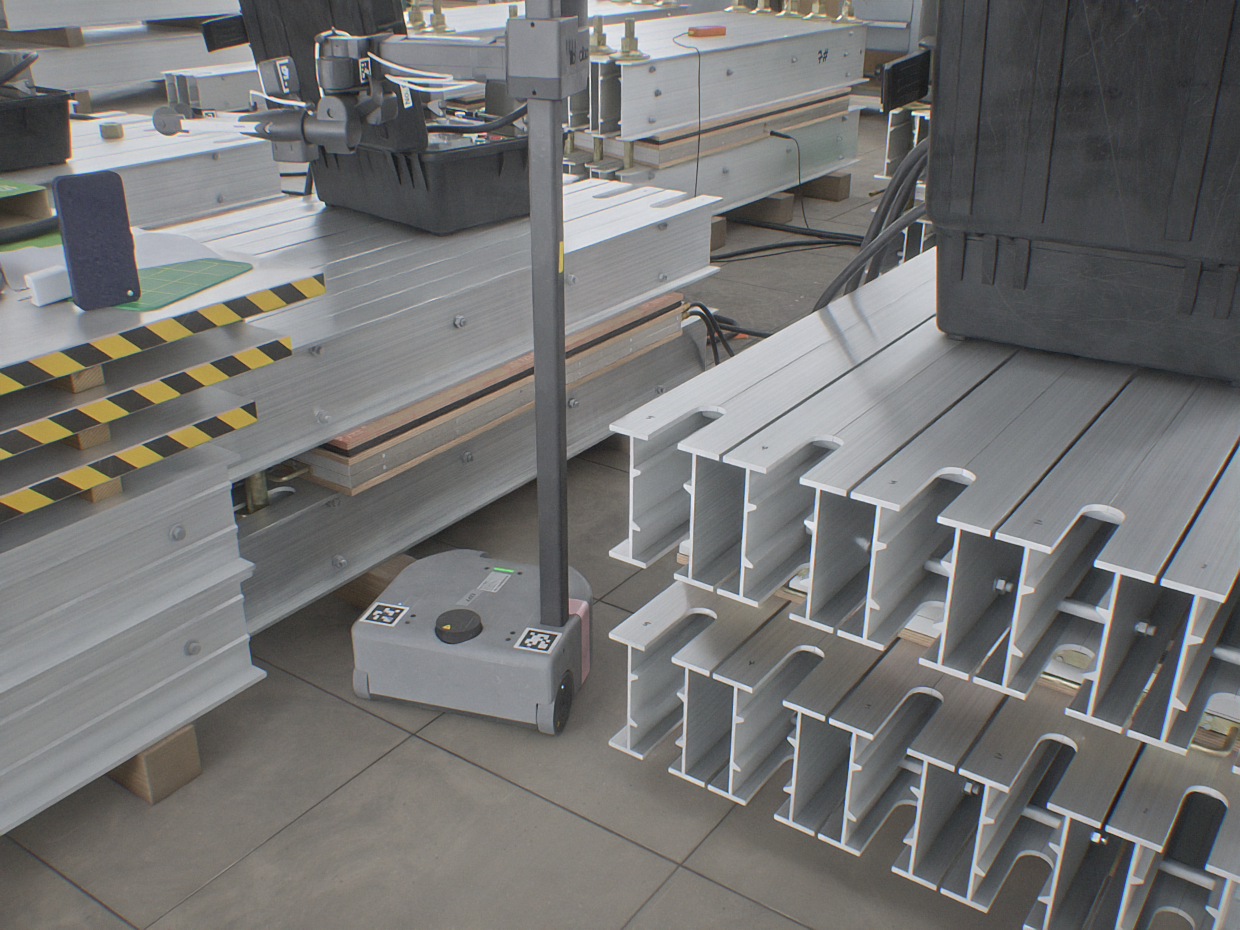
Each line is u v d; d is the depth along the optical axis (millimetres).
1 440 1440
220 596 1838
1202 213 1501
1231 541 1264
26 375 1444
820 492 1393
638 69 4062
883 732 1556
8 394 1547
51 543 1579
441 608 1969
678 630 1760
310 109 1629
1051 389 1656
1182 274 1618
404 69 1641
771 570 1564
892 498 1351
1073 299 1705
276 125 1644
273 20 2503
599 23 4155
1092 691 1280
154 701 1784
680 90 4302
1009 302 1753
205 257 1837
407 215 2605
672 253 2871
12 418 1476
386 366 2169
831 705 1521
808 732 1561
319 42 1617
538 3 1535
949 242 1758
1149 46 1433
